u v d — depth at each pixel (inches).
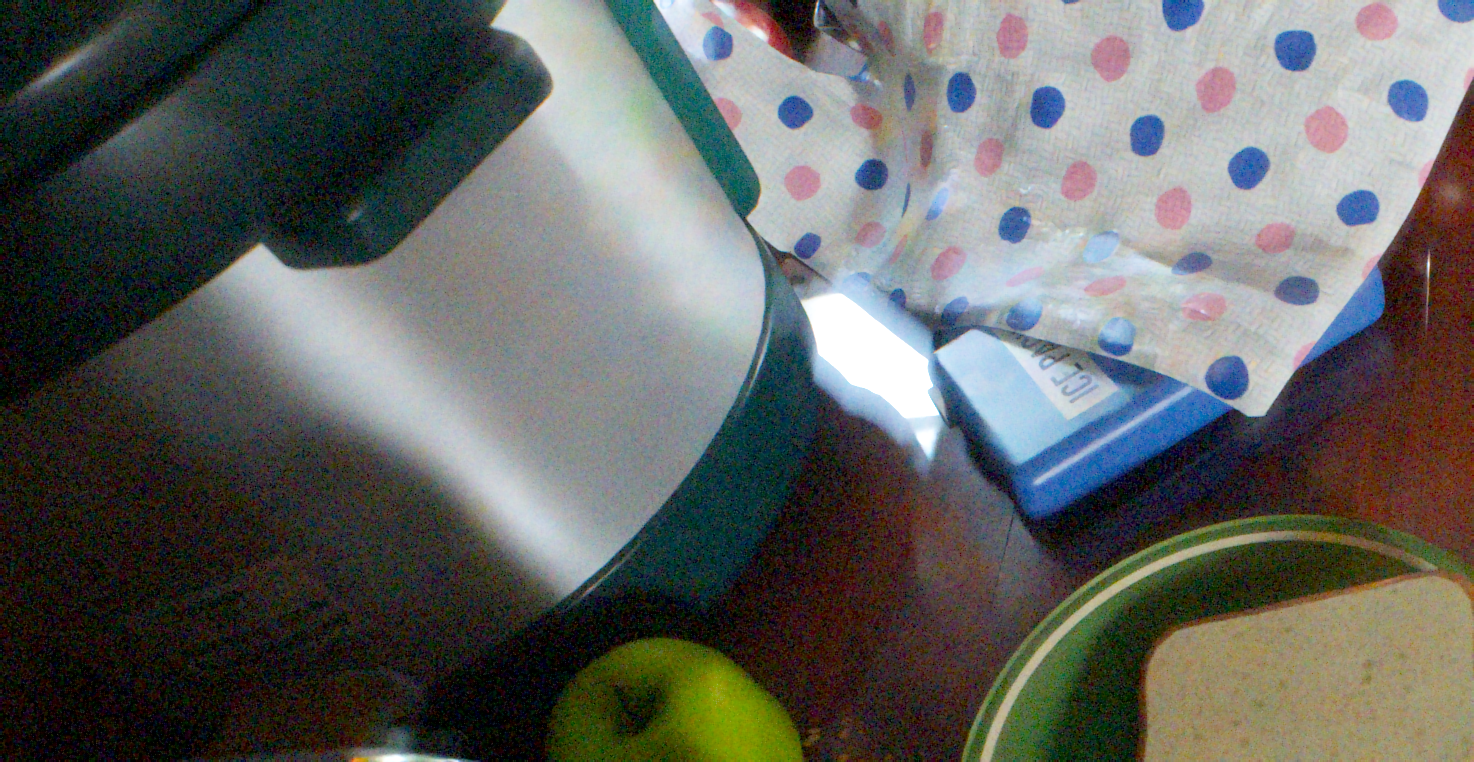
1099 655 15.19
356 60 10.91
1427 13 17.11
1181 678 14.26
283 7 10.27
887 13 19.65
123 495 11.73
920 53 19.31
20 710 19.61
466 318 12.70
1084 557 16.69
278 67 10.39
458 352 12.77
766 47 21.59
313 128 10.80
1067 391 16.78
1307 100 17.04
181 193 10.26
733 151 18.07
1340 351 17.59
